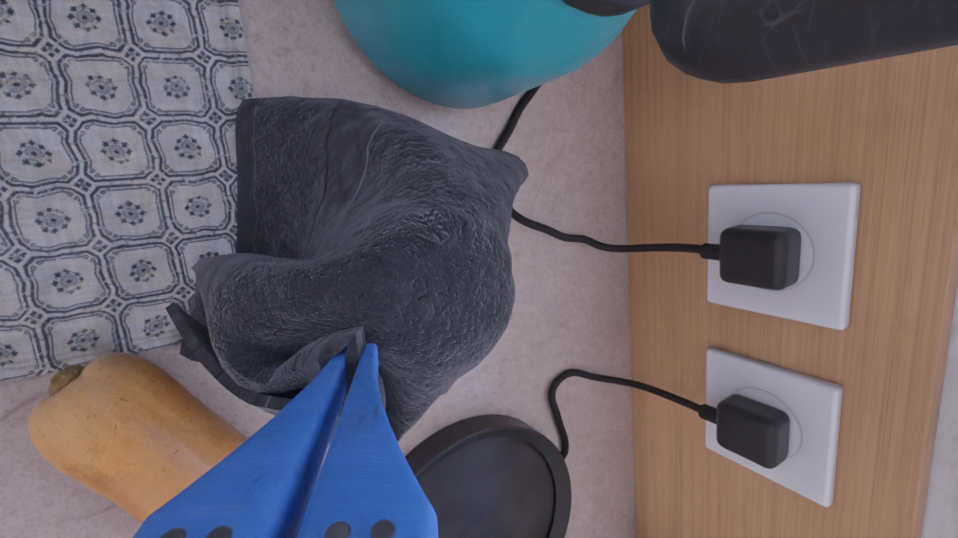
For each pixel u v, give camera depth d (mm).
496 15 177
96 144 198
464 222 166
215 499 92
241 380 153
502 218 187
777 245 256
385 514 90
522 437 334
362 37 230
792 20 79
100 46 194
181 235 219
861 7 71
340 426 114
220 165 223
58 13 186
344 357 144
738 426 299
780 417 287
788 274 259
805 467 292
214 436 206
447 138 209
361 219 173
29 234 191
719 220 307
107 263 206
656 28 107
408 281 156
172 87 209
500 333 181
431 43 201
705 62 95
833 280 257
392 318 154
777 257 257
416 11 189
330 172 212
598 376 387
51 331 199
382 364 167
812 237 261
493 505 332
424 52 210
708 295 325
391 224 160
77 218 198
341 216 193
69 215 197
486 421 322
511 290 183
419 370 164
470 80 222
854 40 74
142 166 208
